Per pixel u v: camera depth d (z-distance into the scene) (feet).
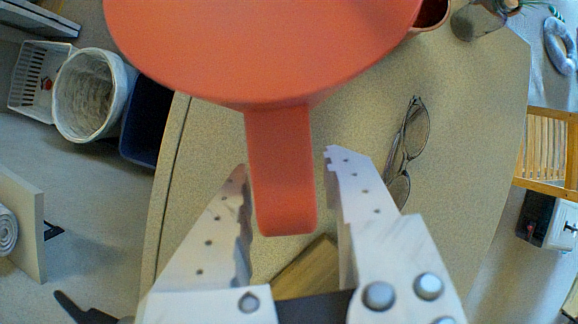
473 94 0.902
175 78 0.176
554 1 3.591
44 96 3.741
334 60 0.176
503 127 0.917
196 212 0.937
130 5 0.168
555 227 3.176
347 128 0.912
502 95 0.903
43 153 2.241
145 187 2.537
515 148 0.928
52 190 1.624
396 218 0.197
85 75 2.947
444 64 0.889
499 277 4.266
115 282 1.079
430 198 0.943
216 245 0.235
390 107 0.906
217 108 0.899
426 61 0.888
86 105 3.181
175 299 0.165
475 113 0.910
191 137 0.908
